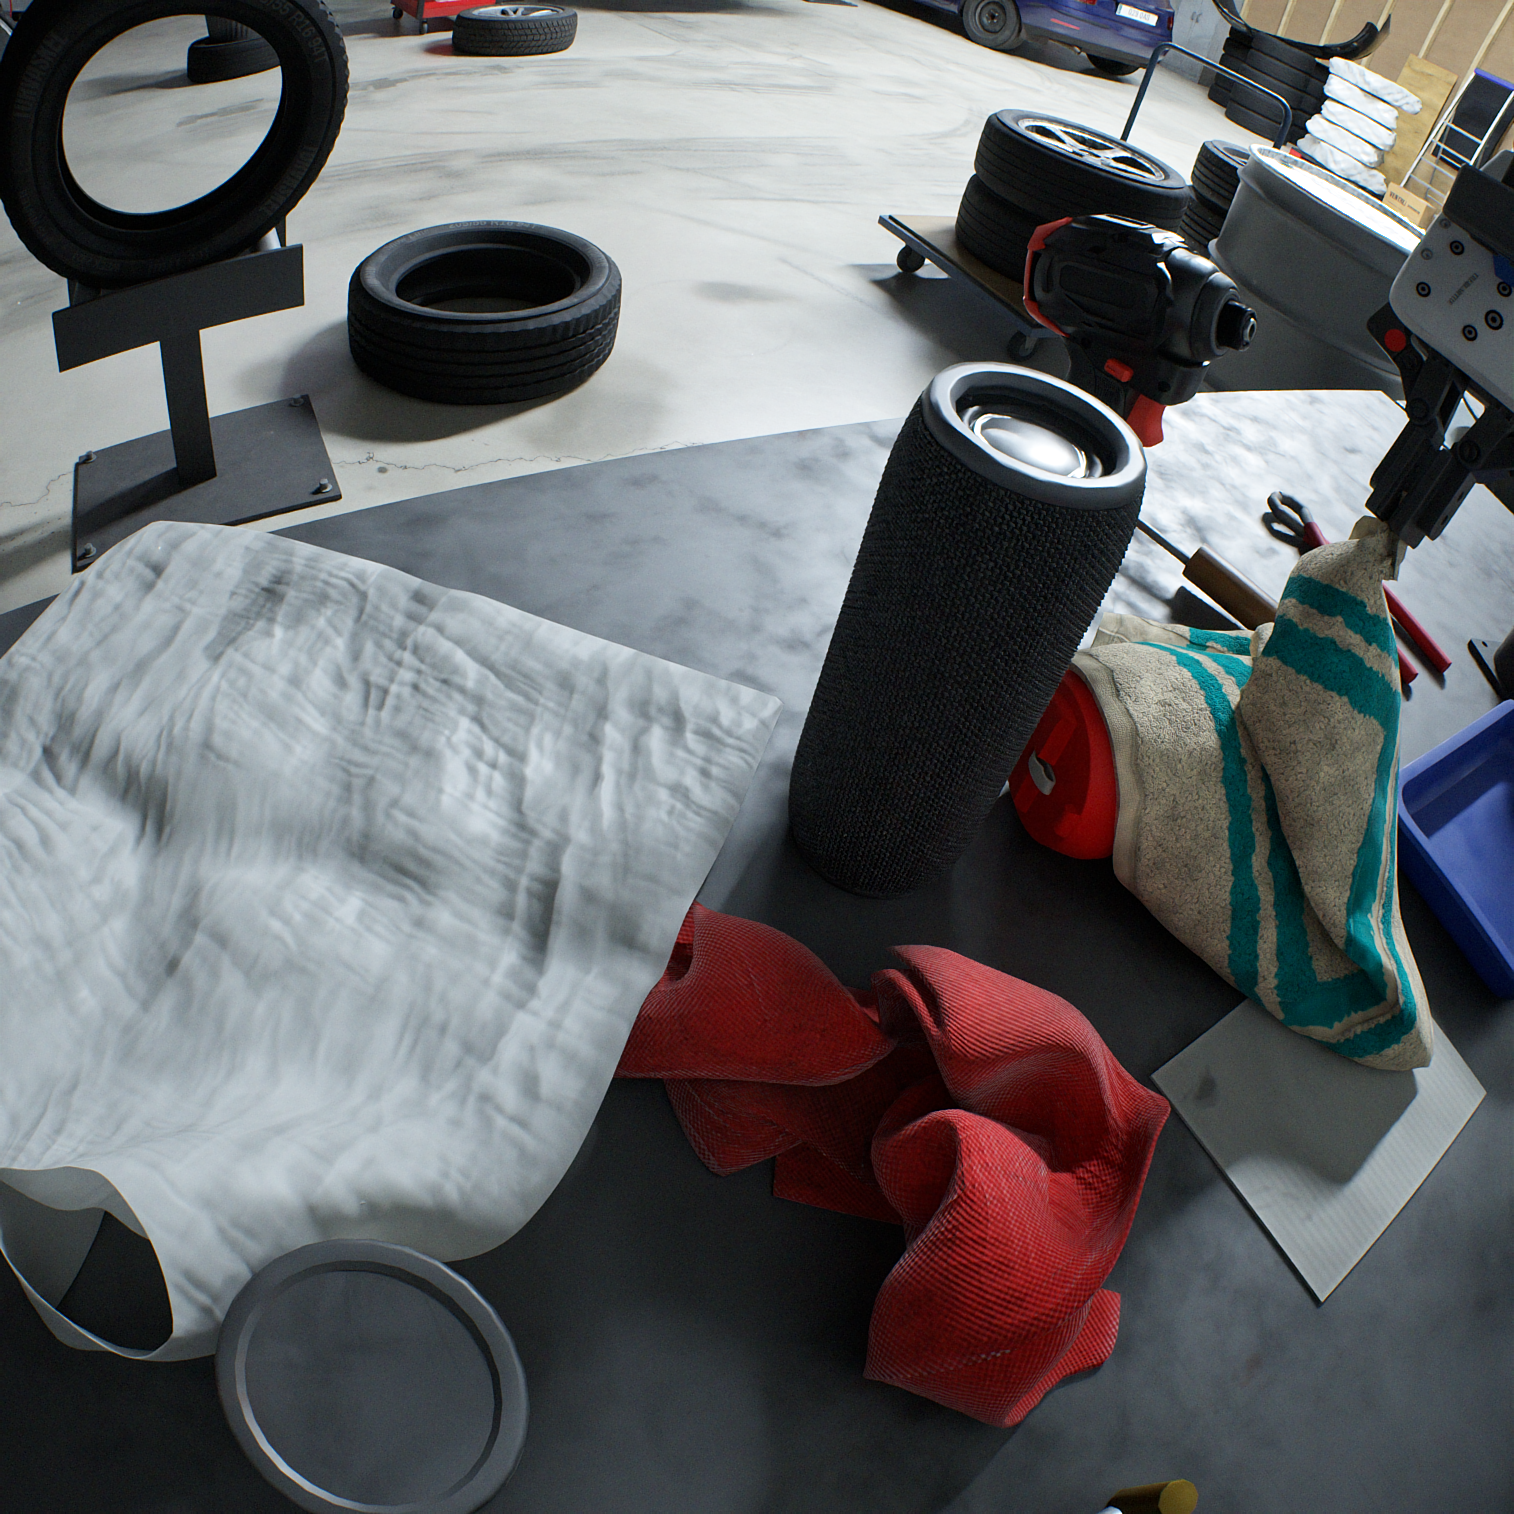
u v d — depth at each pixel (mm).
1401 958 372
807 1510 254
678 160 3361
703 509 533
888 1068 343
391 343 1987
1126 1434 279
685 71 4388
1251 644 454
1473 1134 369
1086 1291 246
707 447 571
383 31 4761
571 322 2050
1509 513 799
